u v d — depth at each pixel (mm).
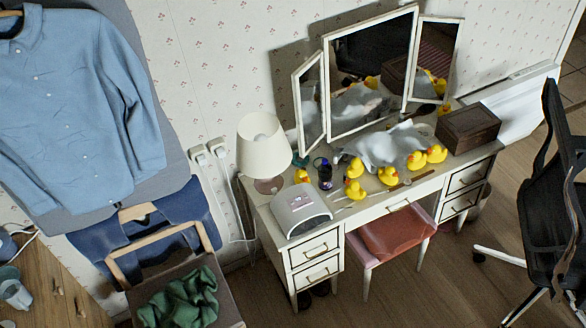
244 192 2199
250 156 1749
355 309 2402
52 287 1725
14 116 1245
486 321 2313
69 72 1248
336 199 1927
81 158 1441
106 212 1729
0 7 1123
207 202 1975
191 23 1506
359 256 2109
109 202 1597
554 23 2385
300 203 1819
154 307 1933
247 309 2445
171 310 1925
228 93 1763
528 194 2038
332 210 1898
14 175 1364
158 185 1752
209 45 1589
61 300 1762
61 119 1347
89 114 1361
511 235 2613
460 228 2603
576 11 2379
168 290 1991
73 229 1712
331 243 1982
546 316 2307
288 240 1822
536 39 2410
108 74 1277
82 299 2019
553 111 1644
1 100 1209
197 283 2019
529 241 1912
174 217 1923
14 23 1129
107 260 1933
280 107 1931
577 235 1610
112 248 1916
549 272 1836
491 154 2049
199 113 1766
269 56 1732
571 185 1480
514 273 2466
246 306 2456
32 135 1309
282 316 2407
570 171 1425
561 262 1713
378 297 2435
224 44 1613
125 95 1370
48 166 1394
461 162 2011
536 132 3096
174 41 1522
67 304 1808
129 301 2029
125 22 1282
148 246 2067
